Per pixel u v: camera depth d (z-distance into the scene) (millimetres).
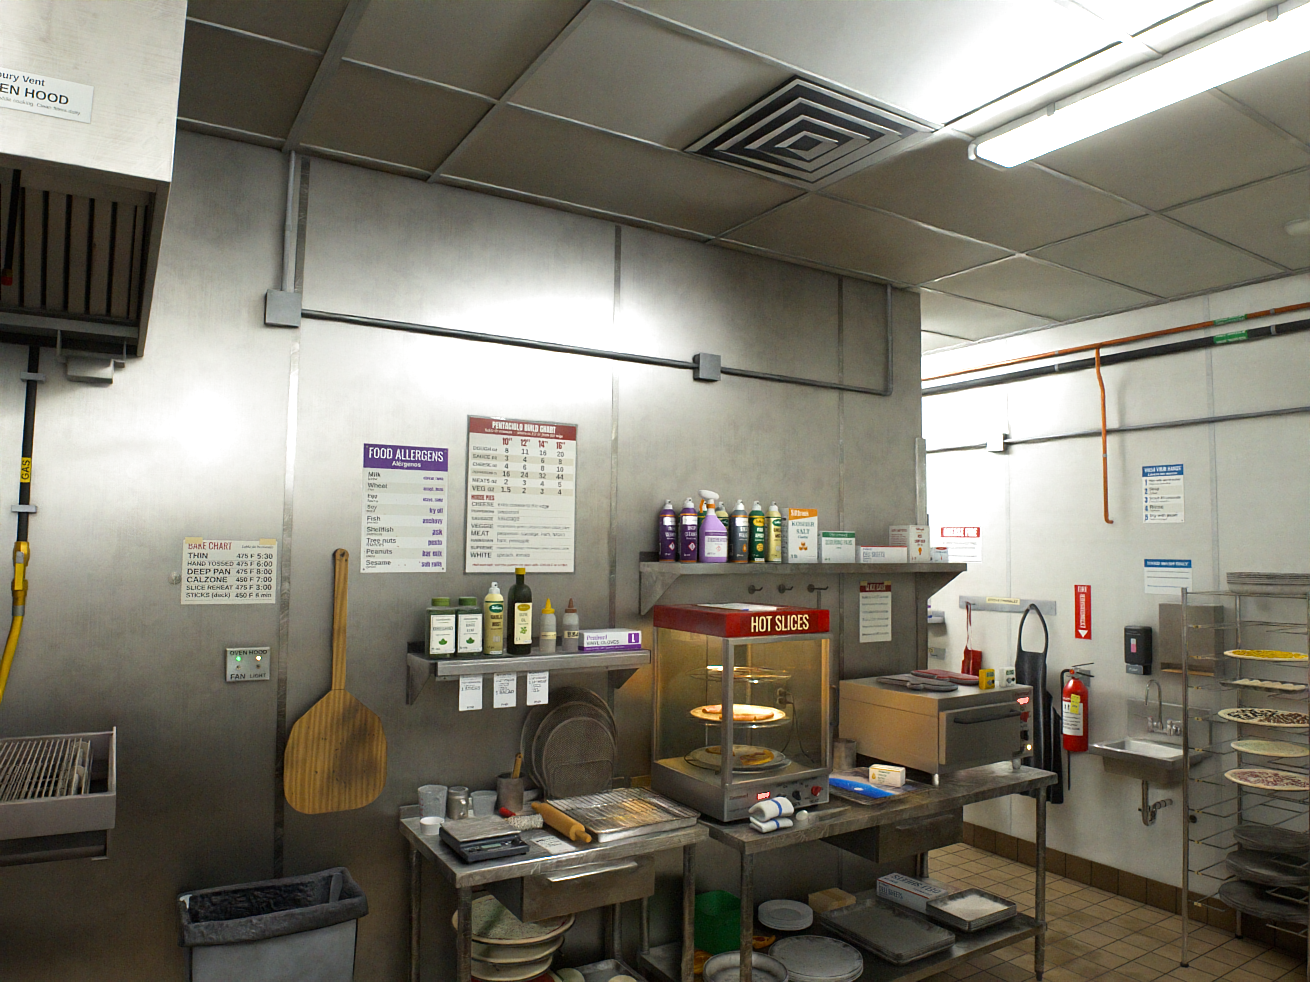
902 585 4336
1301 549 3950
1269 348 4107
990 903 3799
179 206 2752
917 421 4456
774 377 3941
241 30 2217
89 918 2511
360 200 3057
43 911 2451
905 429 4407
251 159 2873
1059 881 4801
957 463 5683
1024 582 5215
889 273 4203
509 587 3269
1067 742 4761
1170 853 4377
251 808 2766
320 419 2949
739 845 2872
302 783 2807
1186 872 3776
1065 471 5020
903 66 2371
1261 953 3847
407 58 2363
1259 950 3878
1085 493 4906
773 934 3588
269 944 2483
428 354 3157
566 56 2353
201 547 2735
